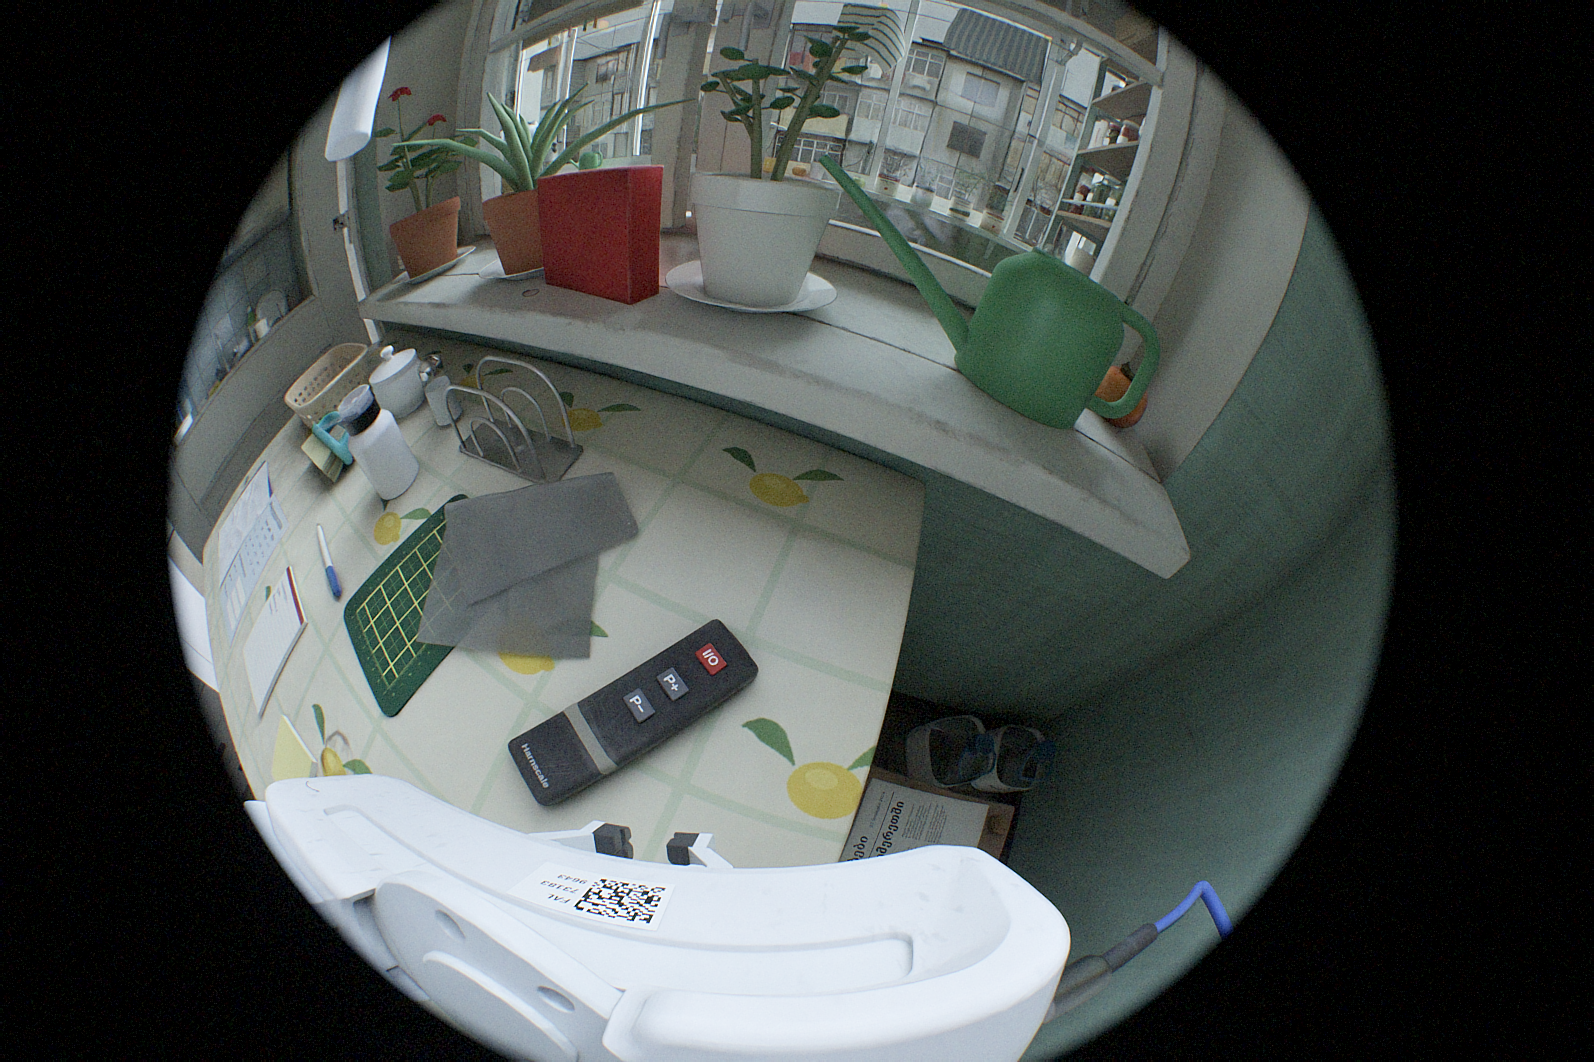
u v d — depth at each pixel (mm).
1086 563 384
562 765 160
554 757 162
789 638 256
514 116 169
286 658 114
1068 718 684
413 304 303
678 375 278
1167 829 237
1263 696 189
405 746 140
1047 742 583
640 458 339
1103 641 473
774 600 273
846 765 205
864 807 415
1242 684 246
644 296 295
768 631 257
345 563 200
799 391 255
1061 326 208
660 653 218
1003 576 453
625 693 196
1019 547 409
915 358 293
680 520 304
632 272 266
